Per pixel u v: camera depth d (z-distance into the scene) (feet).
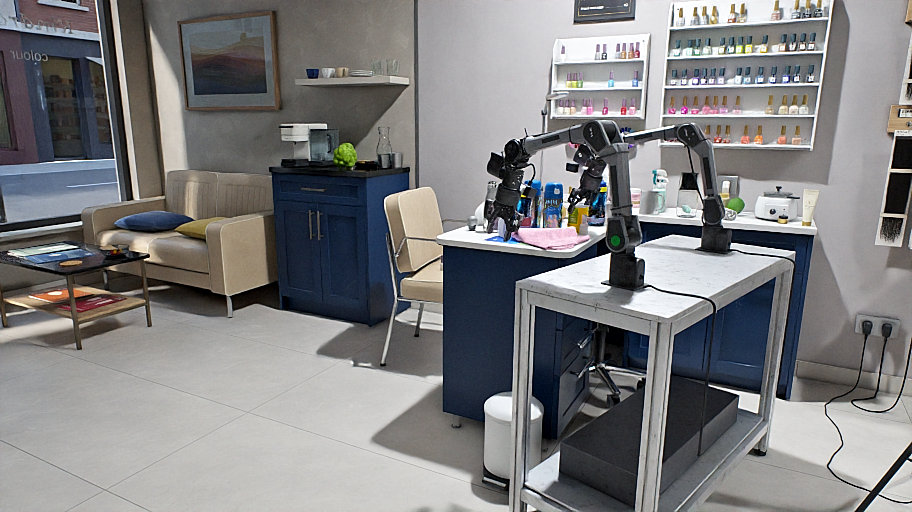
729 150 9.046
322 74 12.360
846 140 8.325
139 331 10.999
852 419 7.875
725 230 6.371
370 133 12.086
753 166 8.935
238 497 6.176
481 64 10.661
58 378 8.986
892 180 8.038
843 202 8.487
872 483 6.477
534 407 6.275
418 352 10.074
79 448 7.079
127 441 7.238
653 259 6.083
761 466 6.786
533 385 6.848
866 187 8.323
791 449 7.143
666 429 5.965
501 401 6.360
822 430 7.589
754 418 6.877
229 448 7.097
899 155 7.947
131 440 7.262
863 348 8.618
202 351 10.065
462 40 10.742
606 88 9.499
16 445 7.136
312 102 12.628
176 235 12.762
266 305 12.585
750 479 6.537
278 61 12.844
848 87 8.194
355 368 9.409
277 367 9.431
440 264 9.351
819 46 8.225
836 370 8.917
